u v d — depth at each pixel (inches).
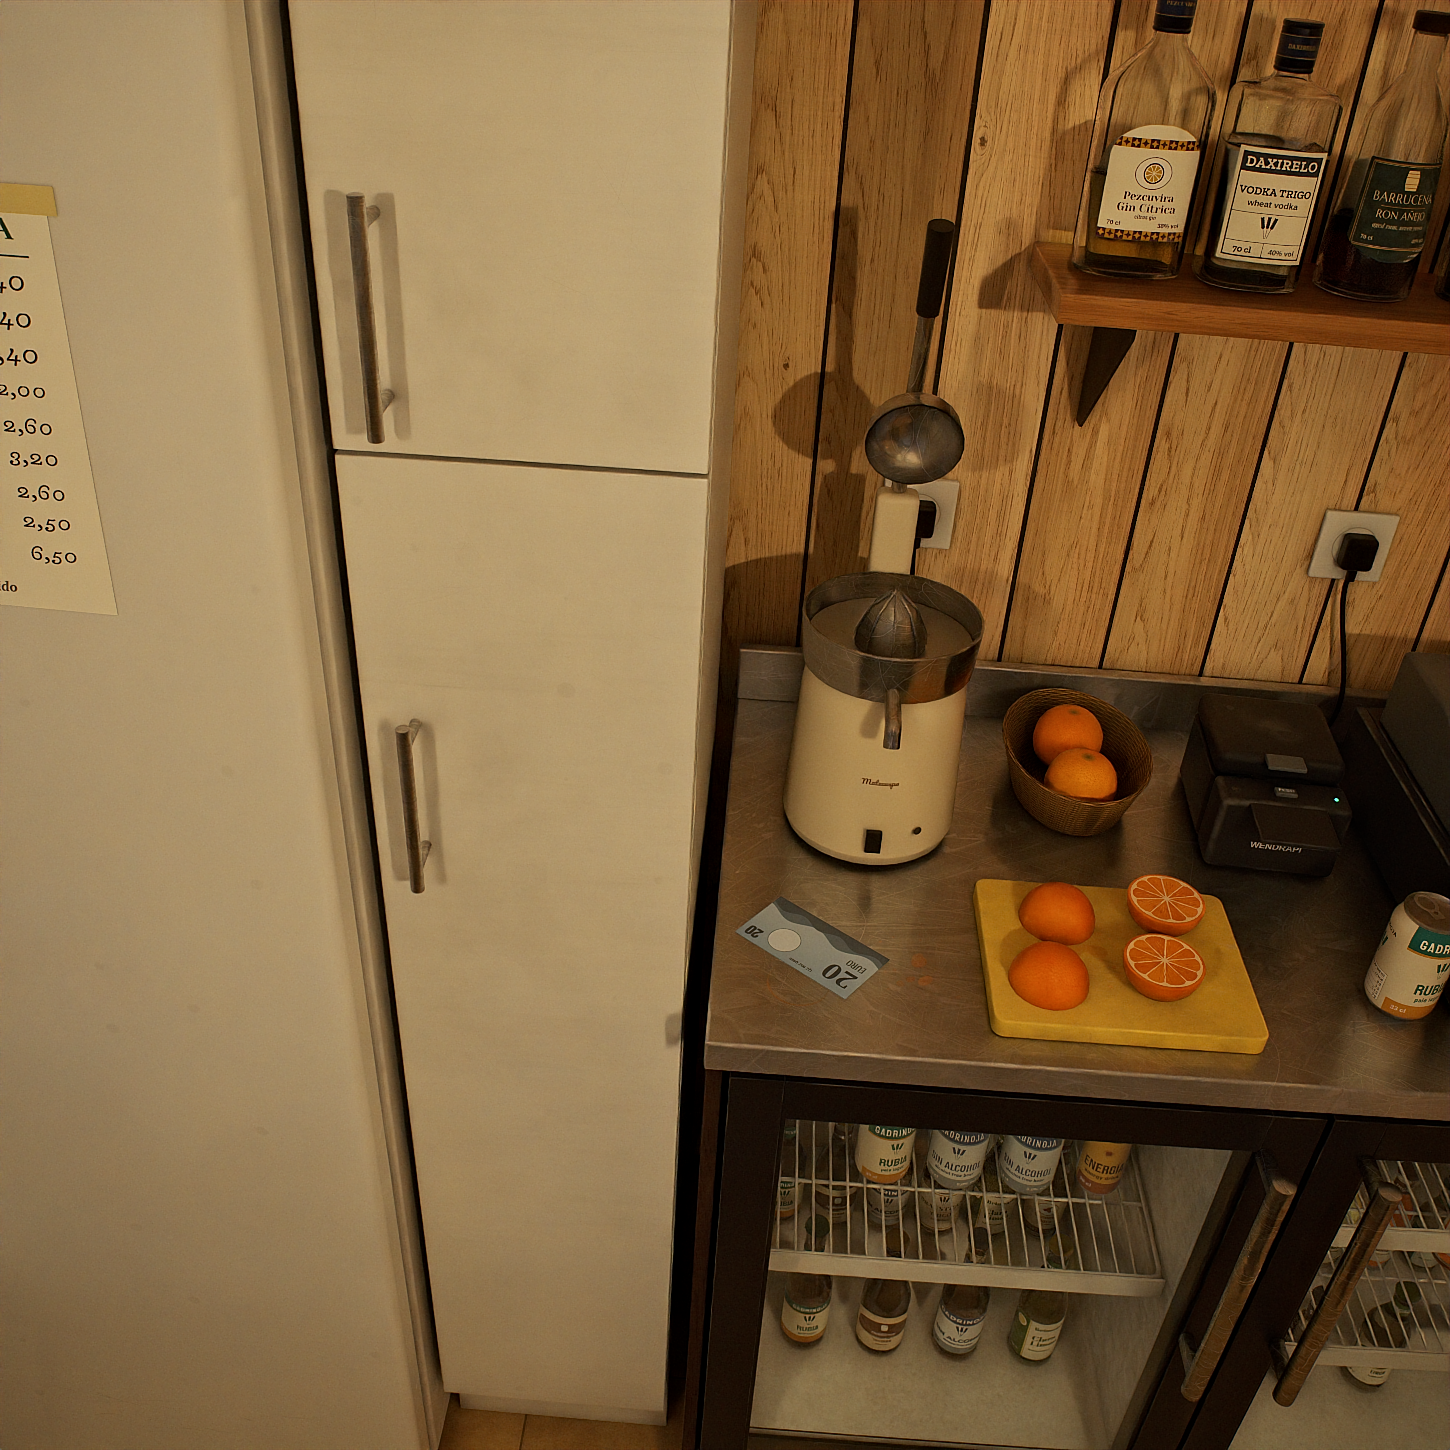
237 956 46.54
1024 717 62.90
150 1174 53.47
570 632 42.65
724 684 67.53
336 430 39.37
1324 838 53.47
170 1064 49.80
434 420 39.04
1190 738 61.35
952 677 51.81
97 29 30.64
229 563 38.15
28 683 40.79
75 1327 59.94
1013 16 50.61
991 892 54.12
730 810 58.99
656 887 48.15
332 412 39.07
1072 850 57.87
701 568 41.17
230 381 35.19
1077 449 59.84
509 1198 58.19
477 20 33.20
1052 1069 47.66
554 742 44.98
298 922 45.50
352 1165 52.36
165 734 41.54
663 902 48.51
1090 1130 49.47
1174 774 62.92
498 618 42.52
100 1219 55.34
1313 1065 48.27
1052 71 51.58
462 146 34.87
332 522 41.66
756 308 57.25
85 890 45.29
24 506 37.47
